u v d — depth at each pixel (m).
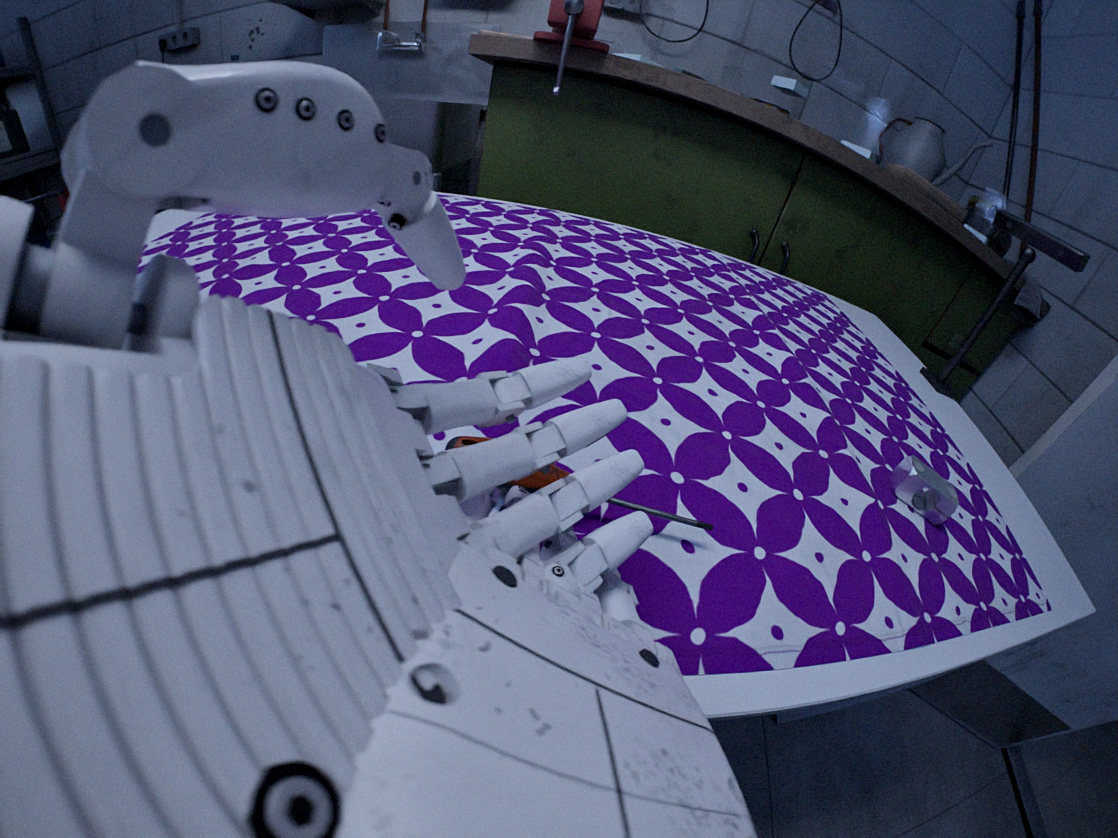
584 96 0.646
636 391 0.287
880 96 0.884
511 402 0.121
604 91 0.636
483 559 0.074
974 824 0.392
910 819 0.448
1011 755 0.505
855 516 0.232
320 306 0.295
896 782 0.528
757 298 0.518
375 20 0.884
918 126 0.678
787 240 0.811
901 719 0.657
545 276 0.398
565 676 0.051
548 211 0.615
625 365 0.309
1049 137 0.568
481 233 0.481
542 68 0.622
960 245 0.704
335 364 0.054
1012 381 0.855
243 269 0.319
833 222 0.755
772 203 0.755
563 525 0.110
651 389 0.292
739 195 0.756
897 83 0.828
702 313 0.423
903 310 0.875
